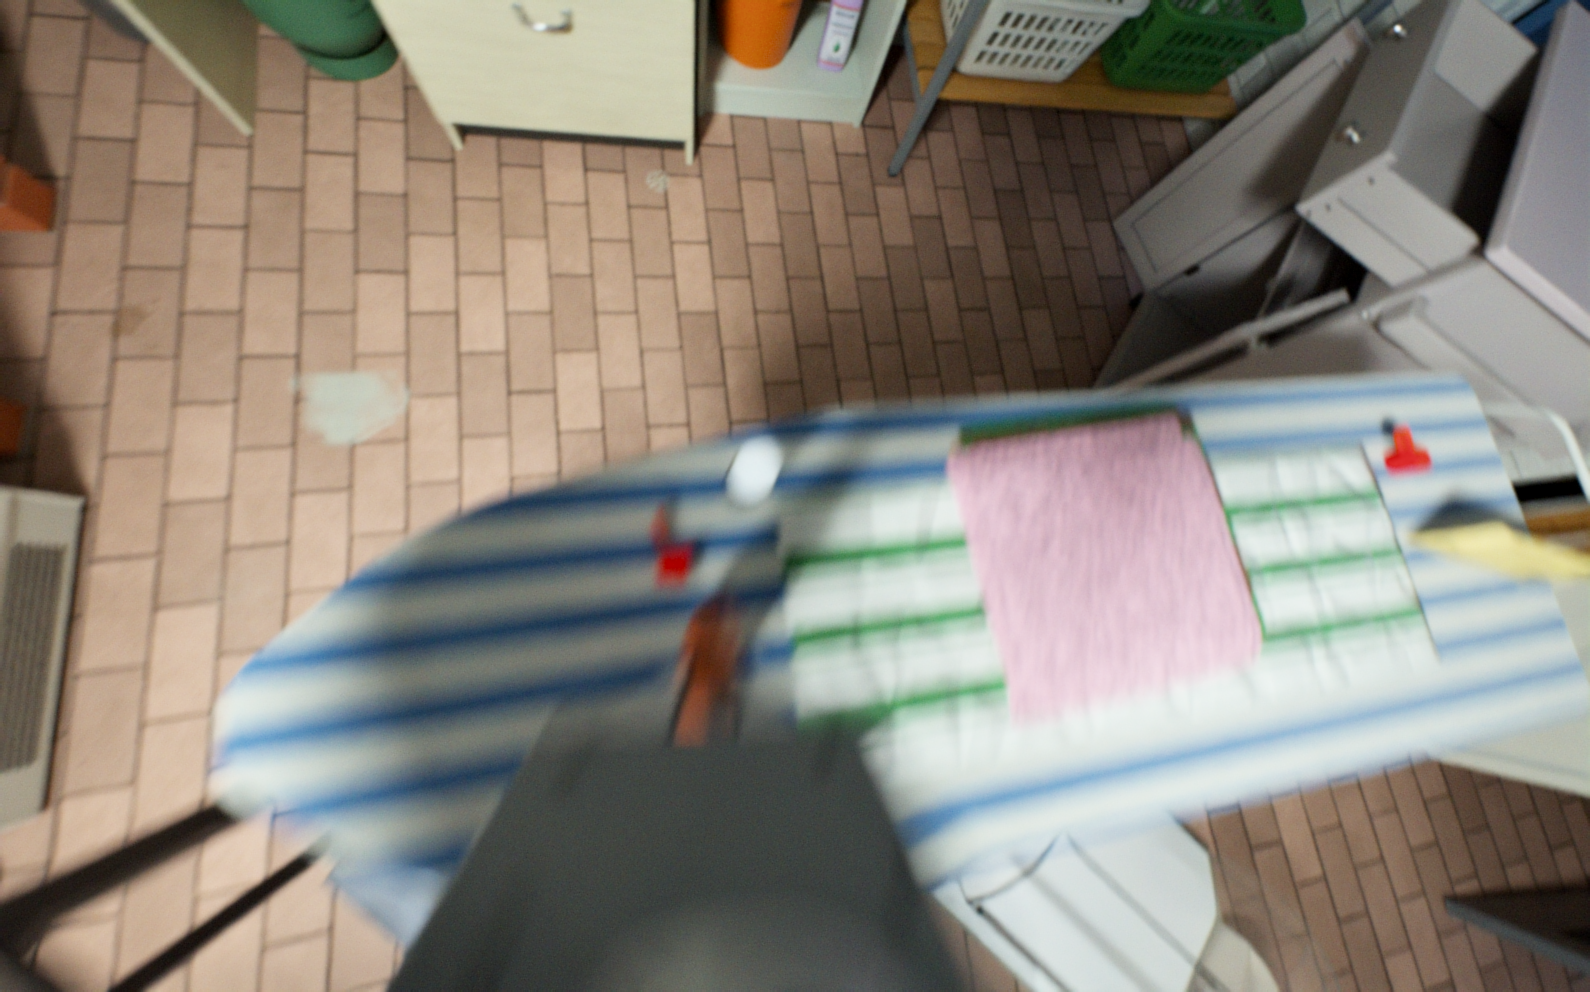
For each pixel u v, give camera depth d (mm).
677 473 383
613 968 70
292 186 1224
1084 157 1755
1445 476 539
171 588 1027
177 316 1124
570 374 1262
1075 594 400
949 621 399
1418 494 527
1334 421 525
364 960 973
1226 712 434
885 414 428
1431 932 1420
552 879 83
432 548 341
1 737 873
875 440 421
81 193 1137
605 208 1370
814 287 1448
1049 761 395
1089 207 1715
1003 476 409
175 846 380
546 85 1169
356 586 329
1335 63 1072
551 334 1273
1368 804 1461
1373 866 1425
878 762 115
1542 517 1214
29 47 1176
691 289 1372
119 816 948
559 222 1336
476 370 1221
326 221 1223
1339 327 879
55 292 1091
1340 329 880
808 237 1477
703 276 1387
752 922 77
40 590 938
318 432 1130
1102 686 389
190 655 1012
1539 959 1469
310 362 1155
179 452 1075
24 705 905
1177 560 424
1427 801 1502
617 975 69
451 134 1281
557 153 1374
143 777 965
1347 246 815
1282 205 1211
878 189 1560
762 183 1483
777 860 88
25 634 913
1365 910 1394
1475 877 1482
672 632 360
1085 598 401
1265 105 1184
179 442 1078
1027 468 416
